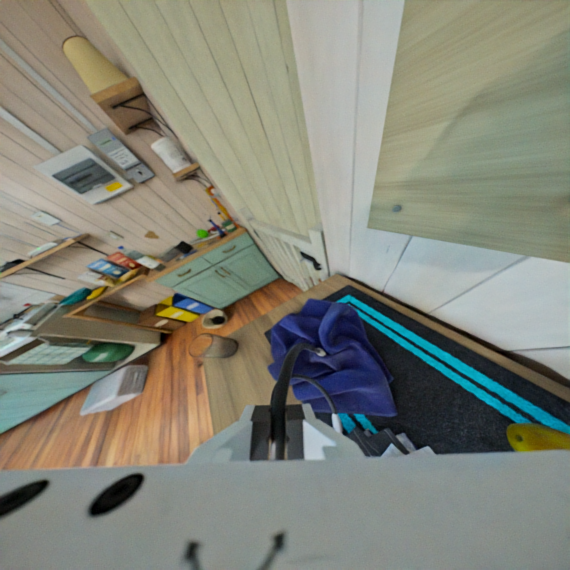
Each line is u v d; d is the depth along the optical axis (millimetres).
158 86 516
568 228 98
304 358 291
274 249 1064
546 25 65
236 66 555
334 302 350
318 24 123
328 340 262
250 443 61
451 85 91
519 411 172
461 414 184
